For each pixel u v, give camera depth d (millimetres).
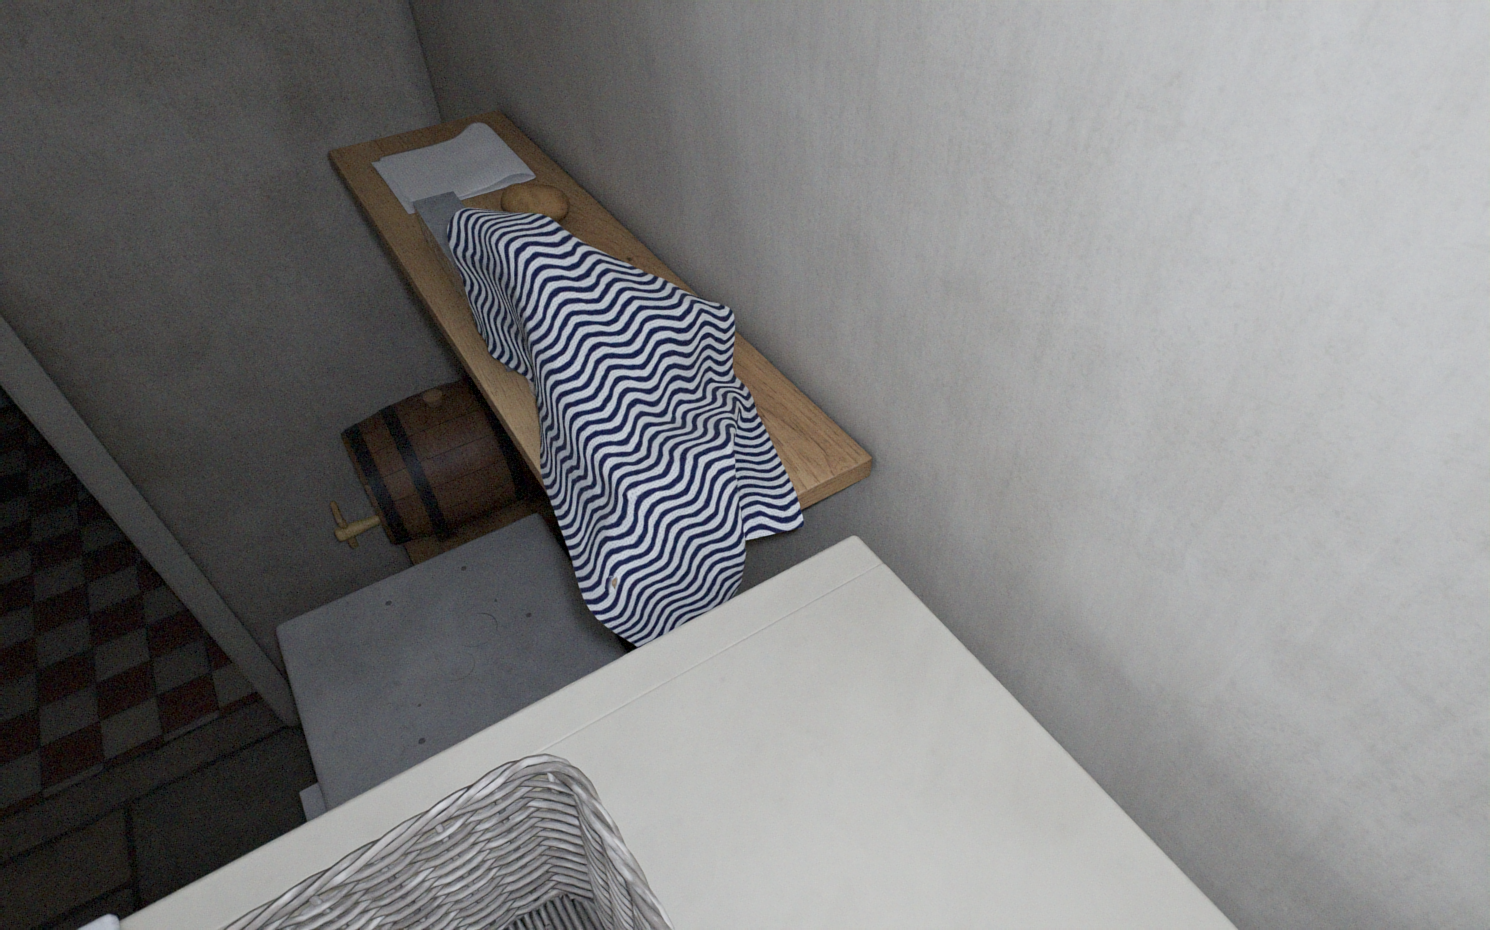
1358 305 360
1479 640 373
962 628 749
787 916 487
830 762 552
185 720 2476
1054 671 656
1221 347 423
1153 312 449
